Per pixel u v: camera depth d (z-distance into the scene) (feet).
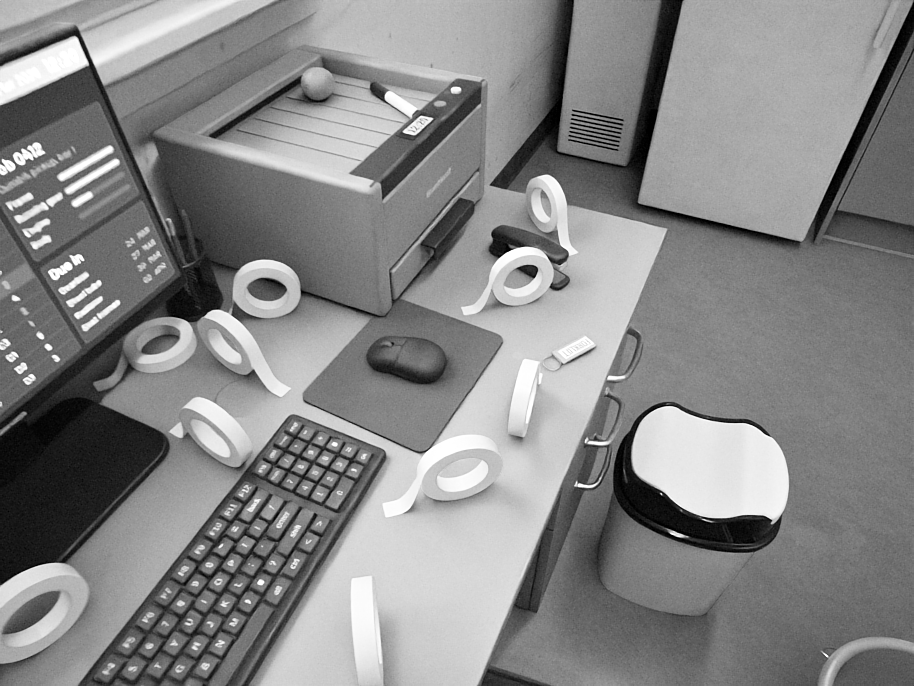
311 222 2.871
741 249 7.478
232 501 2.322
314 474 2.414
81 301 2.331
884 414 5.745
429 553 2.265
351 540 2.302
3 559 2.216
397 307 3.165
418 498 2.421
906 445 5.506
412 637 2.062
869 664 3.619
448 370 2.865
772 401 5.859
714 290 6.963
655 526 3.739
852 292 6.926
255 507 2.310
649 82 8.206
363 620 1.801
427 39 5.379
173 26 2.731
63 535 2.279
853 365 6.169
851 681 3.757
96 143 2.230
